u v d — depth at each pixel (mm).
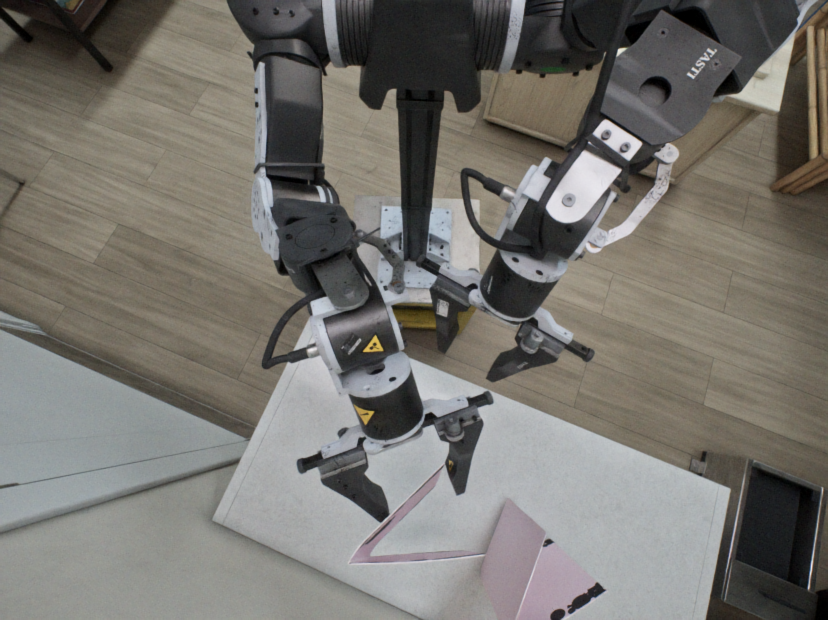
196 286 1592
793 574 1217
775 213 1682
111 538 463
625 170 257
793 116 1801
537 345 352
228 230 1652
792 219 1675
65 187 1697
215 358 1522
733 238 1653
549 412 1478
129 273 1604
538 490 616
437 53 431
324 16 410
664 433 1461
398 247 1113
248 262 1618
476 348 1535
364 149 1749
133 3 1945
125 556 442
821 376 1515
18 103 1800
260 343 1536
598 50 400
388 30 407
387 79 468
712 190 1707
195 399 1484
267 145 433
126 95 1813
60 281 1594
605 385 1503
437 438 634
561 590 466
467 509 609
